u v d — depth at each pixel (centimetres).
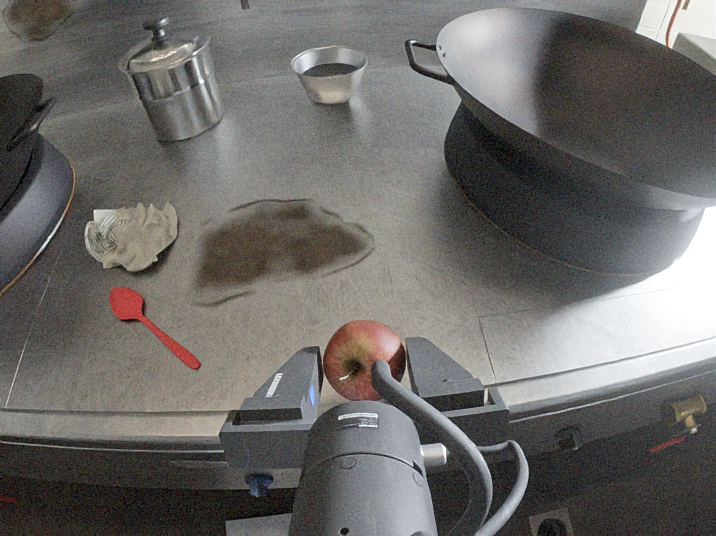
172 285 42.3
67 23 64.1
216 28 71.9
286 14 71.7
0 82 50.9
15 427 28.5
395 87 66.8
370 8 72.4
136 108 67.9
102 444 29.1
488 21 52.7
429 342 26.4
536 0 71.6
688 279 40.3
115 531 88.6
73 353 37.1
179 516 92.5
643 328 36.9
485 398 30.3
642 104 51.1
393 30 76.6
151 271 43.6
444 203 48.6
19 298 41.6
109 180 54.6
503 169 41.9
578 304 39.1
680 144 45.4
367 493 12.5
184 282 42.5
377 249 44.5
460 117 49.3
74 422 29.2
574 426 40.8
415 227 46.3
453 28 48.5
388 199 49.3
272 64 80.3
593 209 37.7
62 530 87.0
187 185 52.6
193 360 36.2
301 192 50.5
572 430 40.7
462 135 47.9
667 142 47.0
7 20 59.8
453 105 62.8
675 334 36.1
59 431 28.6
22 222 42.9
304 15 72.3
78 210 50.9
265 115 62.5
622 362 31.3
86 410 33.3
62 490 94.2
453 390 19.5
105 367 36.1
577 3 71.7
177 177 53.8
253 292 41.5
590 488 93.0
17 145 36.4
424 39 78.7
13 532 84.5
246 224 47.4
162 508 93.6
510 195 42.2
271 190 51.0
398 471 13.9
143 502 94.2
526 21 54.5
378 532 10.9
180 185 52.7
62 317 39.8
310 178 52.2
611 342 36.2
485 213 46.2
